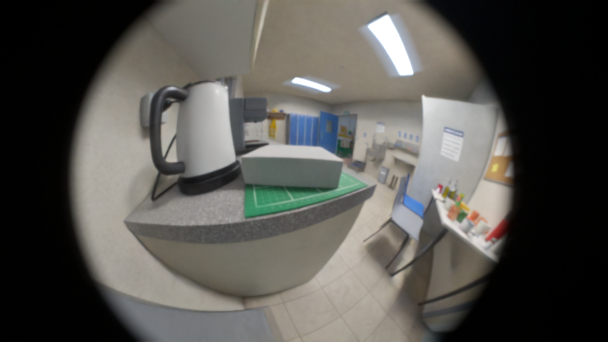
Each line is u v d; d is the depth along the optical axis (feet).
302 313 0.943
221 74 0.920
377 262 1.844
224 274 0.466
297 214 0.417
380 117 6.724
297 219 0.431
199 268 0.356
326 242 0.691
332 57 2.756
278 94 9.790
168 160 0.594
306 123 11.203
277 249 0.486
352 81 4.847
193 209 0.333
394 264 1.438
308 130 11.663
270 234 0.412
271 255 0.498
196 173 0.432
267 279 0.726
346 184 0.616
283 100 10.347
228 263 0.415
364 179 0.731
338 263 2.262
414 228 1.258
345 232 0.773
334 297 1.256
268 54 2.866
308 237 0.539
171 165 0.281
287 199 0.464
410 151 4.601
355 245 2.761
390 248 2.103
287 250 0.527
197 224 0.267
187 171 0.400
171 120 0.511
